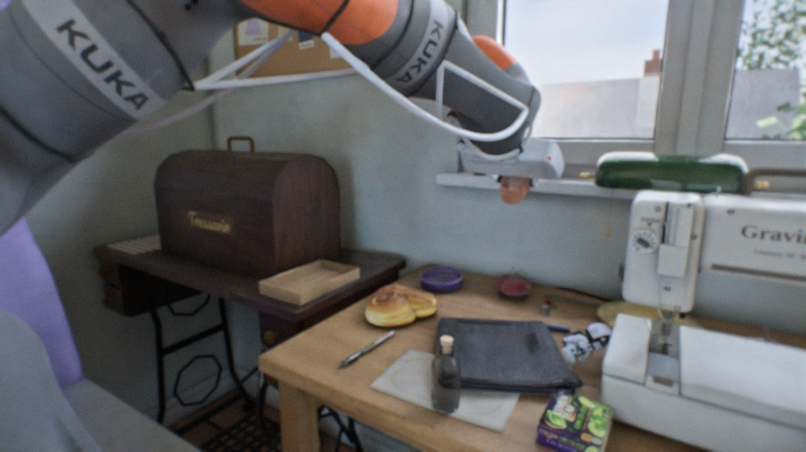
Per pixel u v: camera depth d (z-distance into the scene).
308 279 1.014
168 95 0.434
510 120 0.638
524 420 0.557
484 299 0.955
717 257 0.498
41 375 0.453
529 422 0.553
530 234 1.046
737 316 0.845
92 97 0.379
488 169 0.879
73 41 0.357
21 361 0.426
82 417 0.617
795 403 0.456
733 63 0.795
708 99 0.823
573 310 0.895
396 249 1.276
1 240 0.708
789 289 0.795
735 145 0.812
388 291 0.872
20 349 0.427
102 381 1.418
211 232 1.116
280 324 0.894
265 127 1.501
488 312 0.887
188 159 1.199
